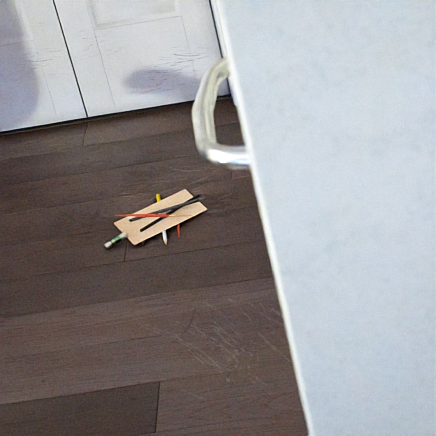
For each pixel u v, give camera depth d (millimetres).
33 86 2912
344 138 418
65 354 2193
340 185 428
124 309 2283
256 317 2201
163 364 2126
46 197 2689
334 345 467
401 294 455
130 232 2498
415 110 414
